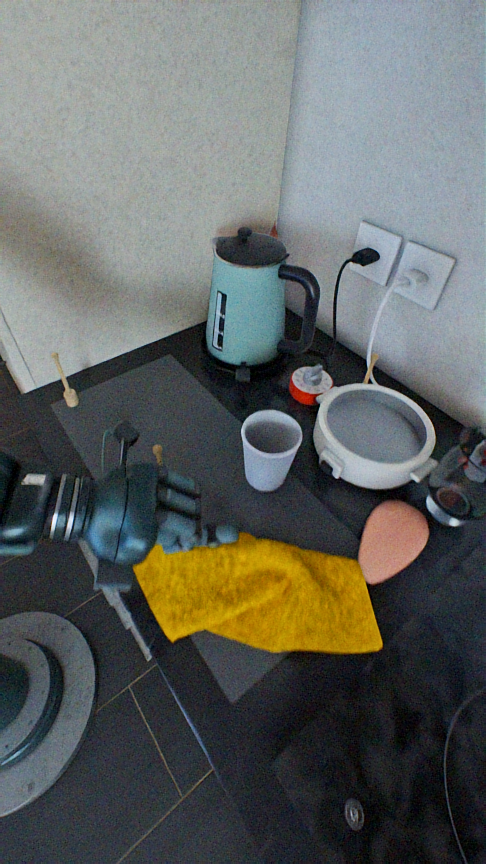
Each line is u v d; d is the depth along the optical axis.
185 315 0.823
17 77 0.446
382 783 0.354
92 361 0.751
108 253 0.639
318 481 0.584
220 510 0.547
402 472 0.535
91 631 1.247
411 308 0.654
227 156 0.661
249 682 0.408
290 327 0.856
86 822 0.955
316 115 0.641
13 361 0.654
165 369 0.750
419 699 0.398
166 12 0.493
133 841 0.935
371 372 0.706
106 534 0.337
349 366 0.769
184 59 0.536
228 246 0.617
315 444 0.609
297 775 0.356
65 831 0.944
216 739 0.376
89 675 1.126
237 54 0.573
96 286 0.662
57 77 0.467
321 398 0.636
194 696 0.399
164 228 0.672
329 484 0.580
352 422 0.619
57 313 0.649
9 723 0.970
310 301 0.617
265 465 0.508
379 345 0.742
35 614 1.235
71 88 0.481
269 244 0.622
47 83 0.465
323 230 0.731
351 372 0.757
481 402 0.625
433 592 0.472
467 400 0.643
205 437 0.637
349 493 0.570
